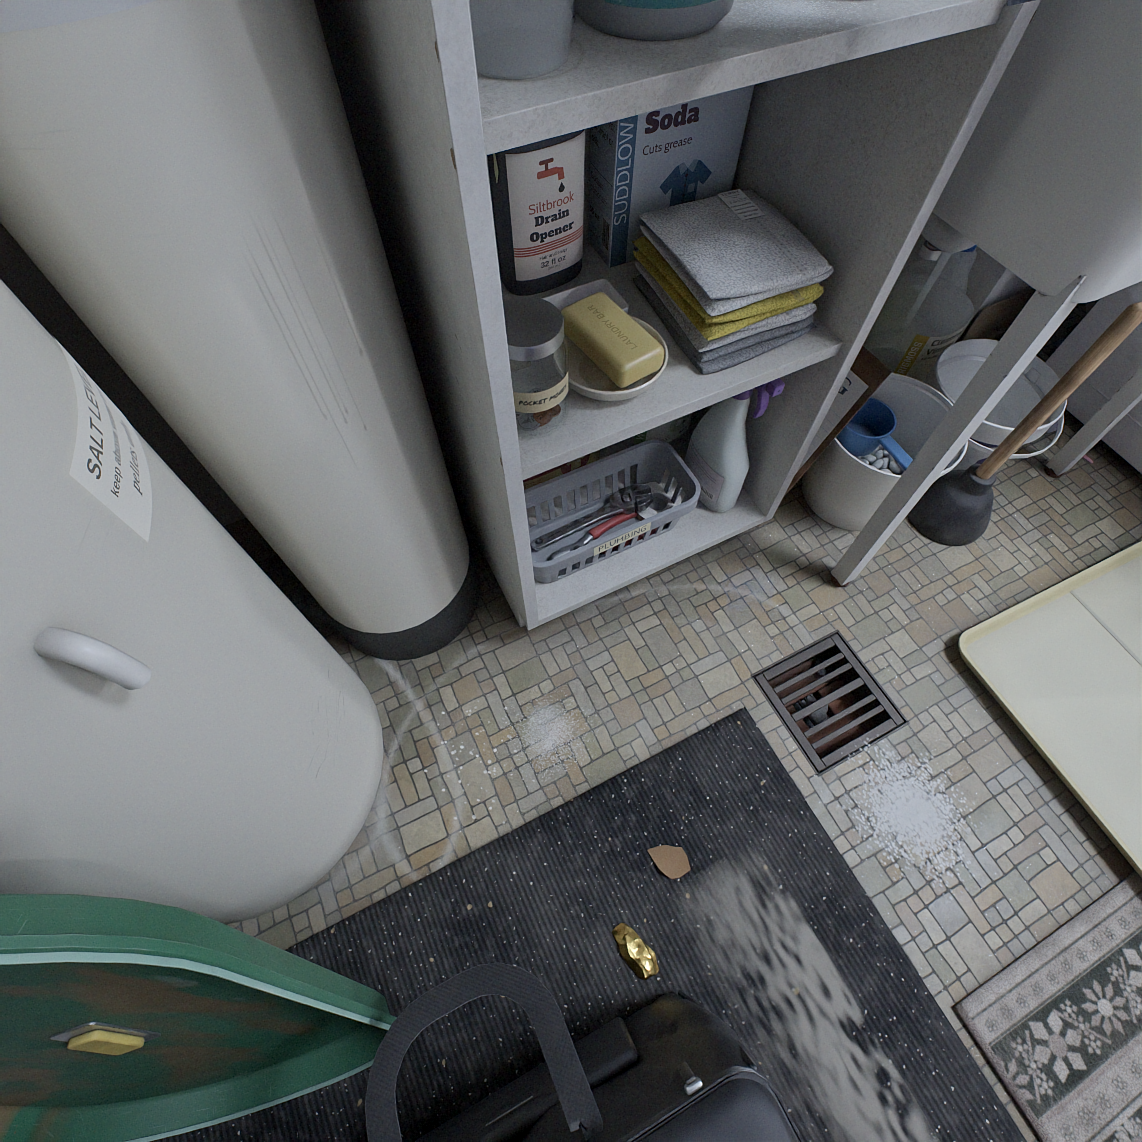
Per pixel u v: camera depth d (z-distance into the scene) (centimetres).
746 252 60.8
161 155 31.4
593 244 74.4
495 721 89.3
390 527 65.8
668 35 36.2
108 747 36.8
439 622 88.0
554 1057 46.9
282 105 34.0
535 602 81.8
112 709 36.2
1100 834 81.5
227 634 46.9
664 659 93.8
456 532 81.3
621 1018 67.2
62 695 32.6
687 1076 42.3
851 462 91.0
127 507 36.4
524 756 86.9
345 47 44.4
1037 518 105.8
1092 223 49.2
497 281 39.3
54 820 35.8
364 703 83.1
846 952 74.7
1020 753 86.7
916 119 49.9
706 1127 39.0
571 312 60.6
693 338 63.5
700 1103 40.5
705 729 87.9
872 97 52.5
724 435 84.2
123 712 37.1
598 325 59.7
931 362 112.1
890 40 39.4
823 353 66.9
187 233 34.9
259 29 31.1
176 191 33.0
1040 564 101.5
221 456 51.9
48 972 37.0
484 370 45.9
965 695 90.8
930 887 78.6
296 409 47.9
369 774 81.0
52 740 33.0
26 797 33.2
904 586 99.6
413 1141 66.6
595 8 35.9
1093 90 45.2
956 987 73.4
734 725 88.2
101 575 33.9
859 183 57.2
